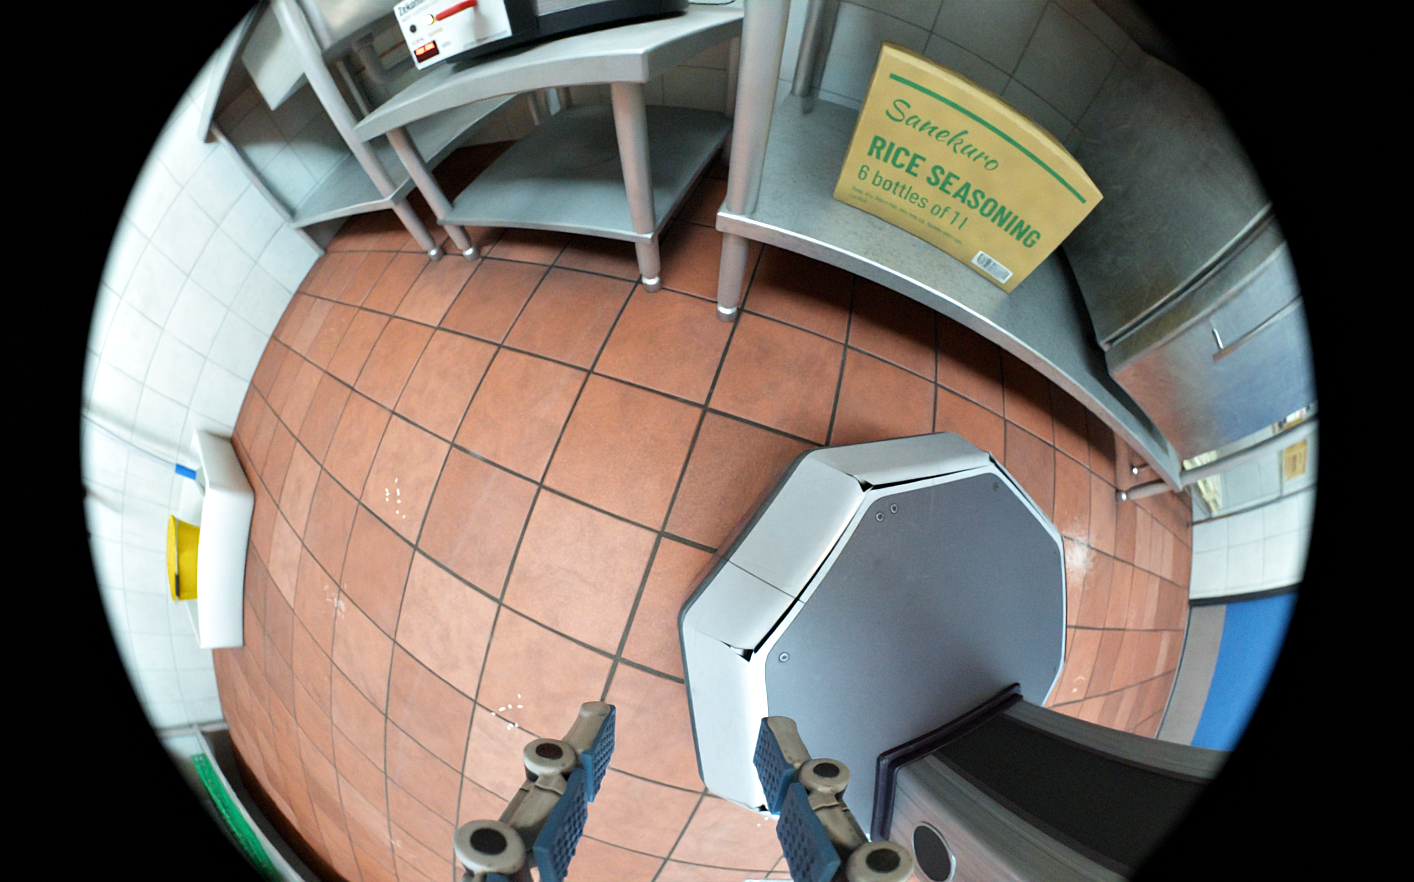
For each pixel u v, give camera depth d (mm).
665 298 611
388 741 337
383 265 668
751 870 302
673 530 497
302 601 401
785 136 439
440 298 619
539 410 544
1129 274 216
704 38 241
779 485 336
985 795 95
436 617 437
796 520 285
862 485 261
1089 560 466
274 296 581
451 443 526
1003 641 214
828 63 447
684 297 612
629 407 548
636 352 577
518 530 489
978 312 341
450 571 464
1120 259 230
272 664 317
